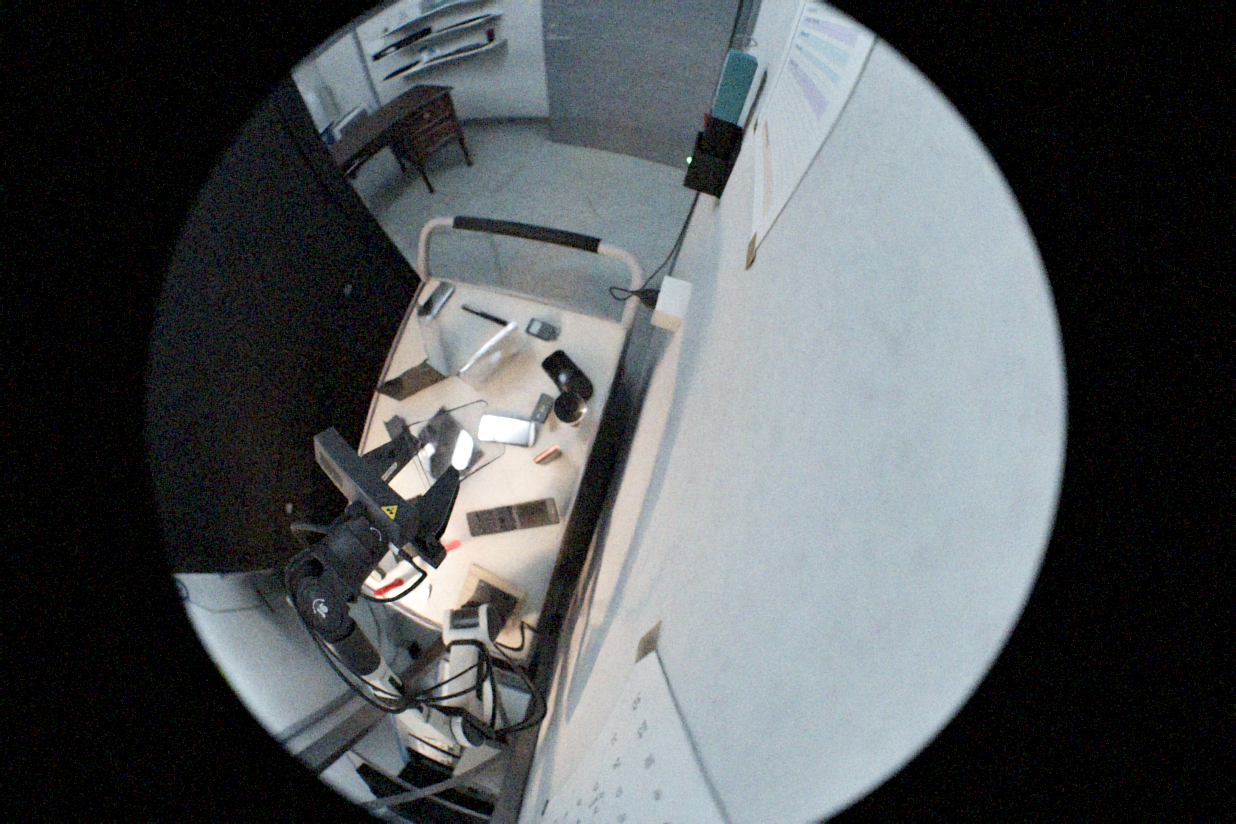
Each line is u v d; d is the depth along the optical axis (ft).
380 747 1.664
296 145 0.735
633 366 5.241
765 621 0.274
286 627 2.901
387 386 2.107
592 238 2.140
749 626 0.297
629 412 4.867
